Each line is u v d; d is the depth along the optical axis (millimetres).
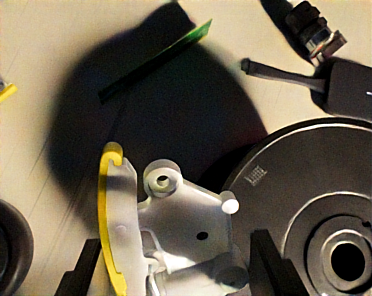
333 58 395
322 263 242
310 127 257
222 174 347
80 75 341
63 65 339
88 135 334
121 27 356
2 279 292
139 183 336
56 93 334
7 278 285
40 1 345
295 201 247
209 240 156
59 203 321
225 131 360
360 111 375
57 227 317
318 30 361
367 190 258
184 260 159
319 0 402
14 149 321
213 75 366
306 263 241
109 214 139
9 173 317
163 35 363
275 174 247
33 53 336
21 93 329
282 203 245
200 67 365
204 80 364
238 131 362
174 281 158
